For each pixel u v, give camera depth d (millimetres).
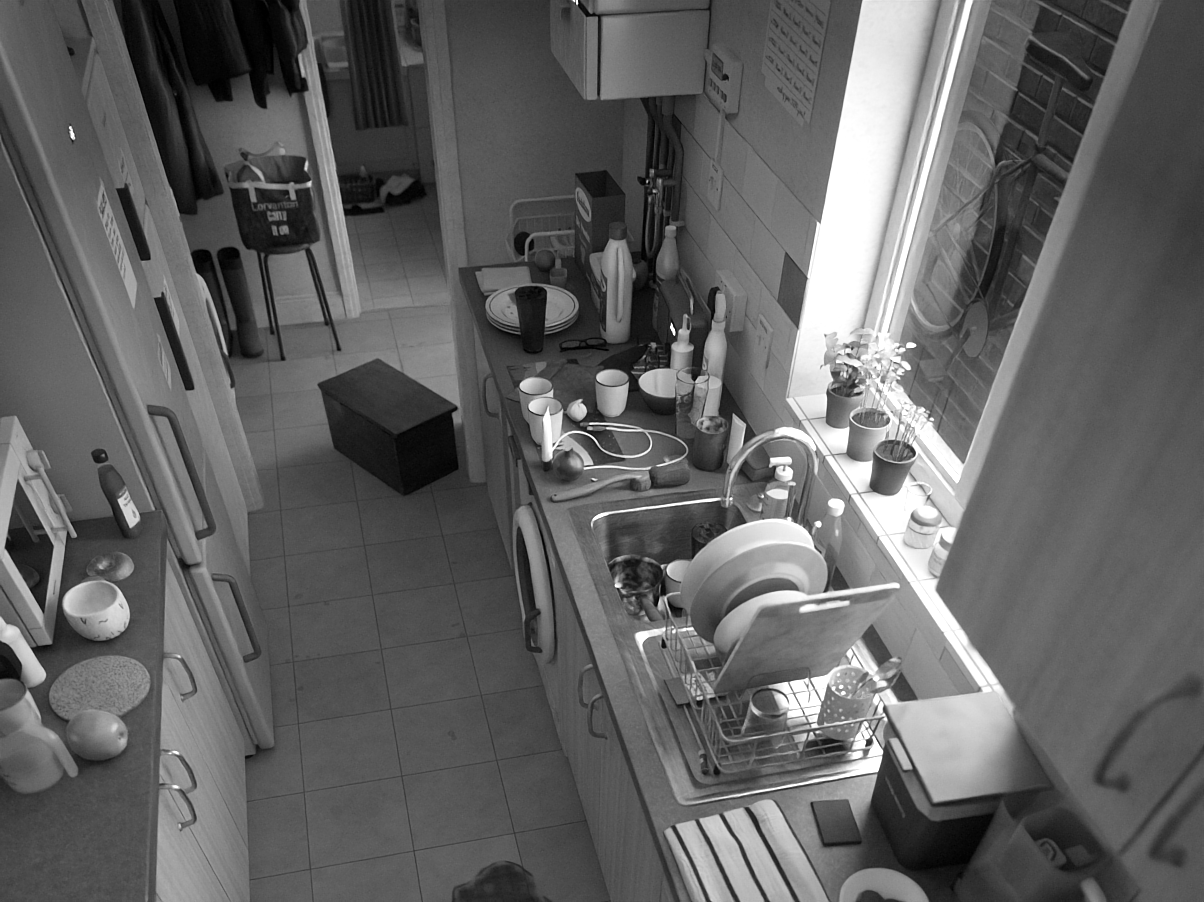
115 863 1599
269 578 3472
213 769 2337
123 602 1890
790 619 1514
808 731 1652
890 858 1619
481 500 3764
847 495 1974
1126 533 854
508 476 2982
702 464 2274
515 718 3072
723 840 1626
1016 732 1496
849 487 1974
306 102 3920
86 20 2511
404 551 3571
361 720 3061
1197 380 752
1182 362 763
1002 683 1077
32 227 1733
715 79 2179
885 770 1587
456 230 3087
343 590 3437
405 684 3158
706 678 1868
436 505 3742
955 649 1689
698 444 2242
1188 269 742
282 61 3677
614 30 2185
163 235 2918
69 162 1809
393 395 3707
